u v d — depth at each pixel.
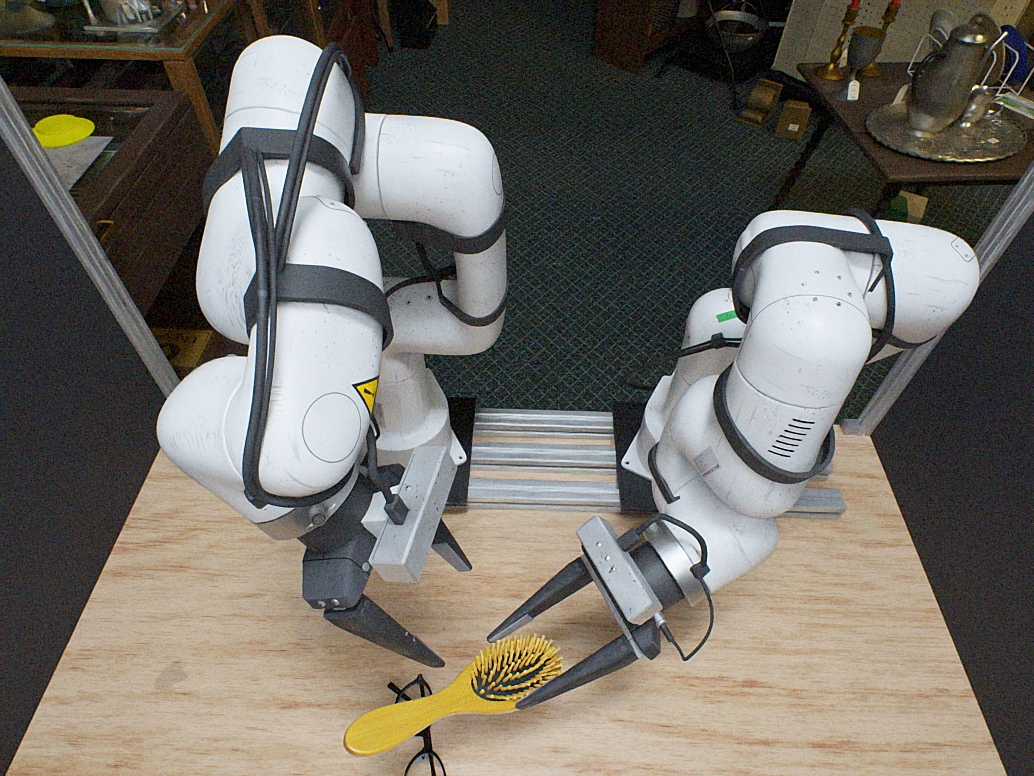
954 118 1.518
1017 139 1.566
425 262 0.637
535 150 2.886
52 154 1.119
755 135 3.018
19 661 0.663
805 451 0.459
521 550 0.821
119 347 0.811
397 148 0.478
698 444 0.517
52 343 0.695
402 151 0.478
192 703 0.696
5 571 0.641
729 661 0.738
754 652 0.745
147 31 1.325
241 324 0.381
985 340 0.720
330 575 0.418
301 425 0.328
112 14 1.322
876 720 0.701
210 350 1.643
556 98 3.213
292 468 0.329
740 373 0.452
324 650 0.736
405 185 0.485
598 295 2.261
